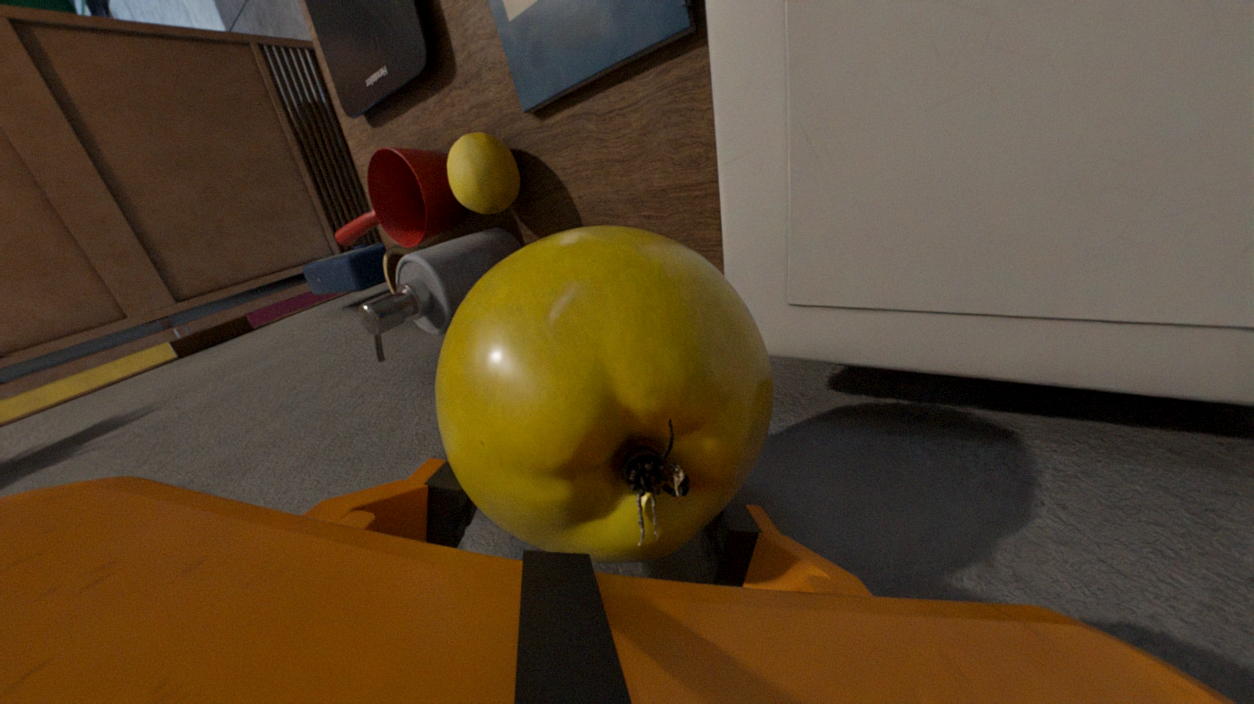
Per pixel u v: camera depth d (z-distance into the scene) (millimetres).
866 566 114
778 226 148
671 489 73
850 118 119
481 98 317
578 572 59
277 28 1679
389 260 465
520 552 148
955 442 150
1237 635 74
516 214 357
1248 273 85
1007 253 112
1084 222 99
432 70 329
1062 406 152
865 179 124
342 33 340
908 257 128
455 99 331
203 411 367
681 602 56
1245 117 75
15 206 937
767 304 165
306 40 1513
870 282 138
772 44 121
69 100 1001
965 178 110
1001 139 101
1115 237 97
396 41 312
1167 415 134
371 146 419
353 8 319
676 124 251
